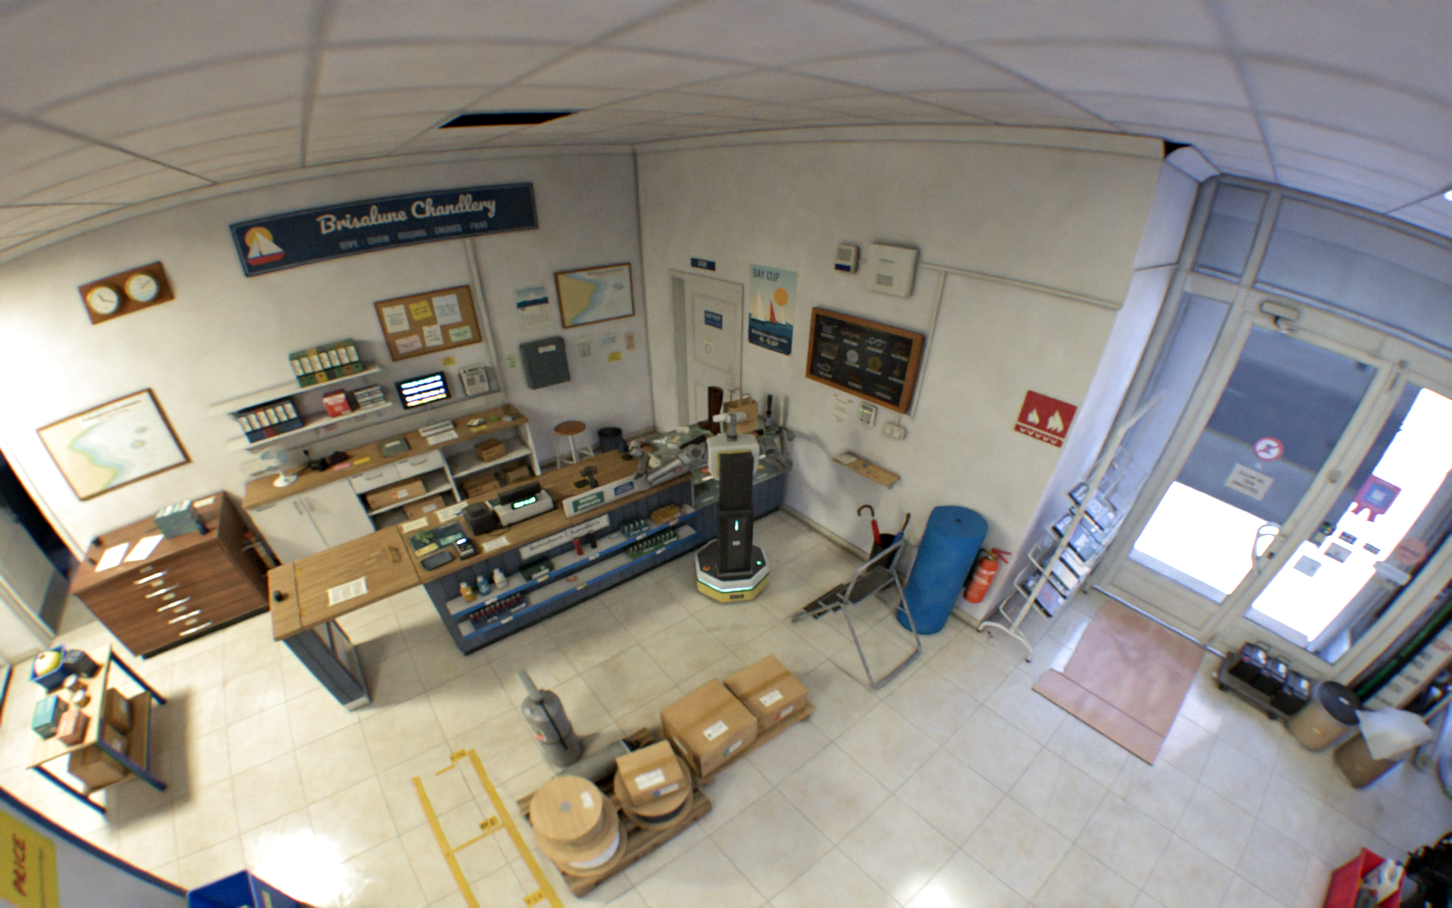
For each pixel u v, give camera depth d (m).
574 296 4.719
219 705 2.782
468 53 0.950
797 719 2.881
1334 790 2.059
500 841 2.289
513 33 0.849
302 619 2.441
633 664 3.312
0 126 0.382
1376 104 0.476
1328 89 0.526
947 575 3.124
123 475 2.963
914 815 2.423
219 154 1.556
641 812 2.141
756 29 0.908
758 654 3.387
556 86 1.471
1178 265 2.575
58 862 0.911
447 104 1.557
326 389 3.776
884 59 1.112
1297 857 1.793
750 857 2.268
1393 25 0.227
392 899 1.958
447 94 1.382
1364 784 1.981
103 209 1.979
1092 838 2.195
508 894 2.058
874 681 3.183
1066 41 0.763
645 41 0.992
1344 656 2.389
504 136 2.854
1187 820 2.173
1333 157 0.984
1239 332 2.457
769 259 3.689
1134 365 2.900
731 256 3.984
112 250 2.334
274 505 3.526
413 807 2.400
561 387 5.147
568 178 4.126
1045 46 0.812
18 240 1.688
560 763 2.649
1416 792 1.803
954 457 3.164
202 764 2.394
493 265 4.140
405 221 3.524
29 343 2.164
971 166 2.333
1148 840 2.125
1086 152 1.903
